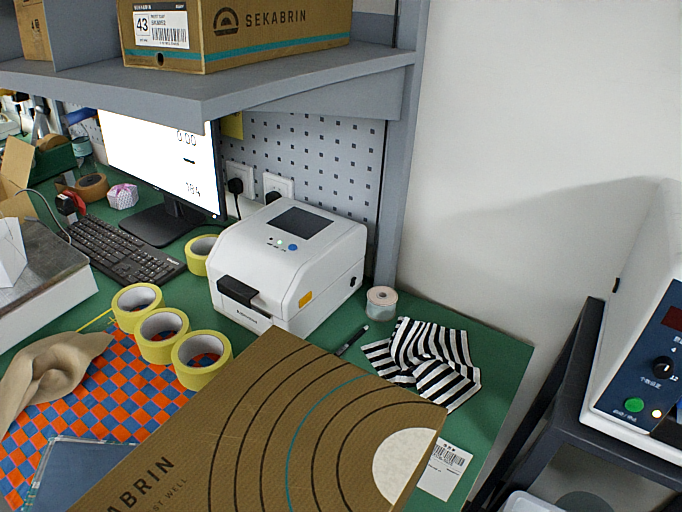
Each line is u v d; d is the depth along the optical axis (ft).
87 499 0.999
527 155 2.188
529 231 2.398
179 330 2.452
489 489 3.592
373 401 1.344
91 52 1.762
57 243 2.782
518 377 2.469
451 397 2.343
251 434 1.228
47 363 2.328
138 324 2.468
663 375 1.247
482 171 2.388
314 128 2.770
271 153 3.099
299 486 1.103
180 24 1.359
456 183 2.522
